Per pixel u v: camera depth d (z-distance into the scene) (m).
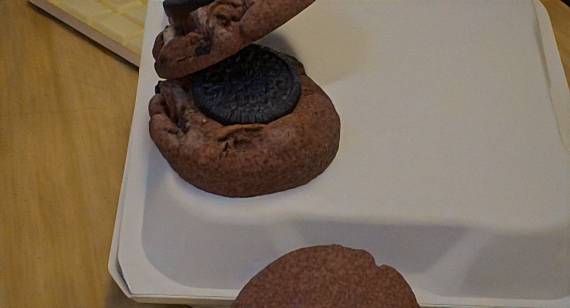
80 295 0.484
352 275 0.409
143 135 0.488
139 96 0.505
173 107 0.445
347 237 0.435
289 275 0.408
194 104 0.440
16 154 0.582
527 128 0.474
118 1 0.721
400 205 0.438
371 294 0.408
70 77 0.663
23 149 0.587
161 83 0.450
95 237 0.522
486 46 0.509
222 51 0.421
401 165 0.453
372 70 0.491
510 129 0.473
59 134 0.603
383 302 0.408
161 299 0.432
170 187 0.436
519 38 0.515
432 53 0.503
